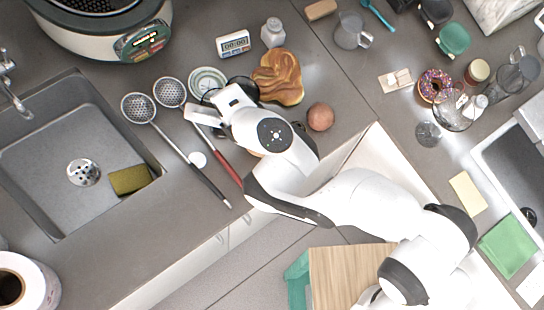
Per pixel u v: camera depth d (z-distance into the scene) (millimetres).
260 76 1526
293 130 1144
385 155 1873
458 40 1704
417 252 1037
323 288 1652
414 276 1025
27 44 1362
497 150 2036
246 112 1172
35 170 1508
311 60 1612
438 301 1121
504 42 1849
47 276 1260
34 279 1223
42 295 1226
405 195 1034
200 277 2295
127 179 1559
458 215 1079
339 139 1623
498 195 1797
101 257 1384
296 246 2443
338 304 1665
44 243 1344
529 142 2087
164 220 1442
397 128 1690
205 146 1491
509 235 1788
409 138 1702
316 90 1610
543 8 1762
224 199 1465
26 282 1218
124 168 1560
